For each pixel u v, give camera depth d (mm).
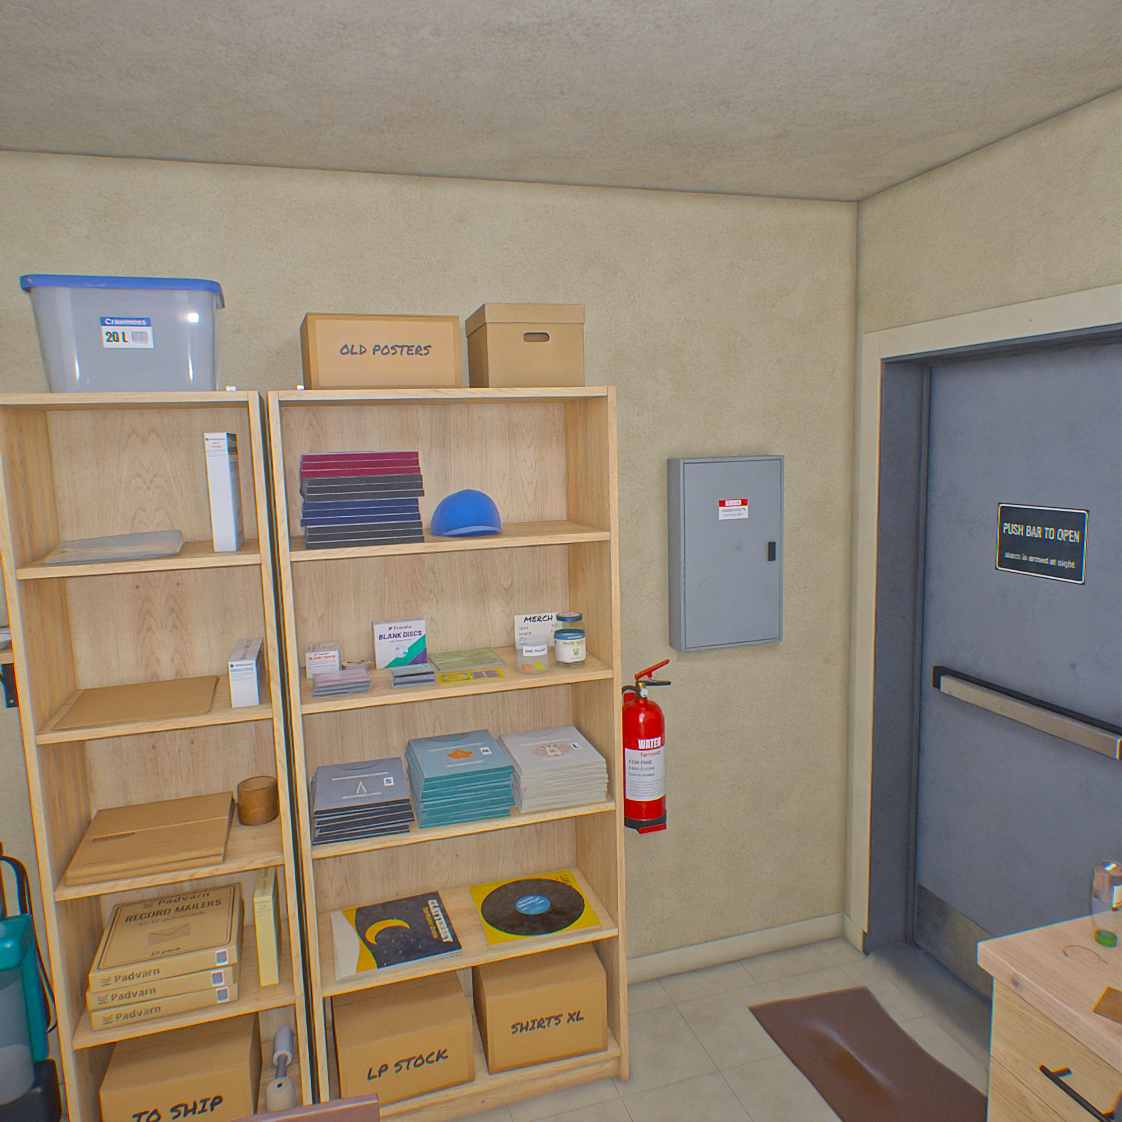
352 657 2396
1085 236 1953
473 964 2221
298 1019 2097
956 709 2687
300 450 2286
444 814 2170
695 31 1529
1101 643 2178
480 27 1491
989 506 2502
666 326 2579
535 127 1978
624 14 1460
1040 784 2393
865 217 2684
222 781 2334
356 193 2272
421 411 2368
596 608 2328
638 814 2580
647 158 2223
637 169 2313
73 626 2176
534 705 2577
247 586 2289
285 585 1959
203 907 2236
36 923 2264
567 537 2151
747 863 2908
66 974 1948
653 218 2524
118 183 2107
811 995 2734
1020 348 2293
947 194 2348
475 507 2178
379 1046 2180
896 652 2798
